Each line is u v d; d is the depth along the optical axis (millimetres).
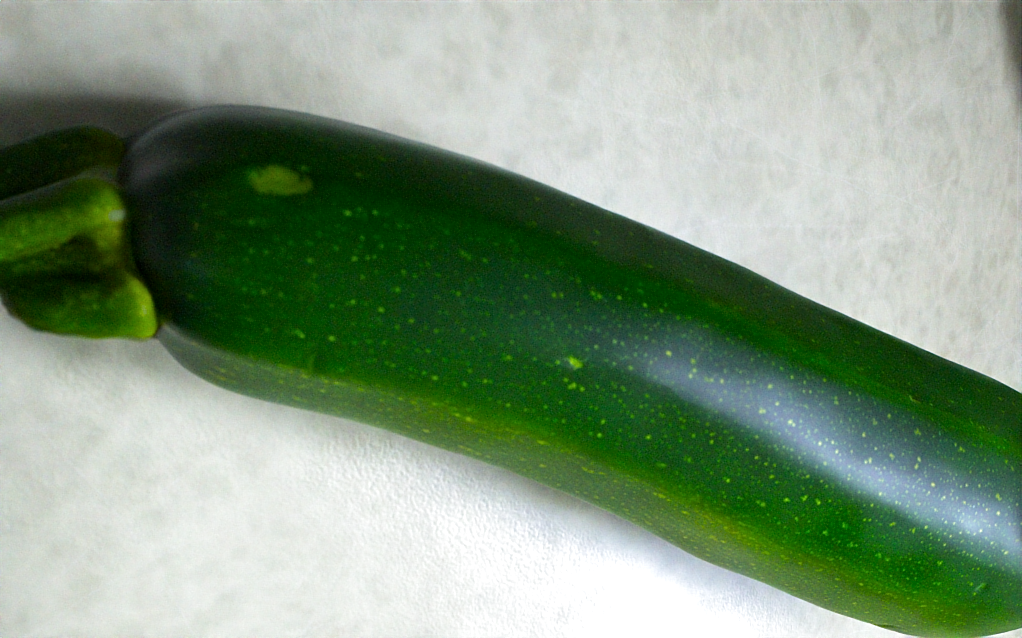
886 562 172
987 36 221
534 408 130
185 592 144
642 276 133
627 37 167
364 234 114
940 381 175
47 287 110
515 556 176
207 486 142
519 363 126
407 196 117
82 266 112
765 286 152
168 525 140
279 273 111
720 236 188
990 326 245
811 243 203
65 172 114
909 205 218
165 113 129
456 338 121
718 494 150
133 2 124
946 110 218
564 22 159
